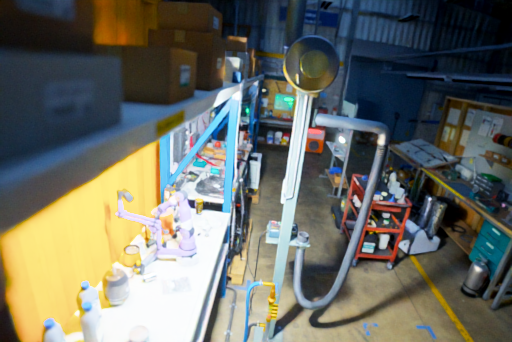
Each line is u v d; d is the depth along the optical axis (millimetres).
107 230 1816
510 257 2870
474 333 2561
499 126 3882
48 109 349
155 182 2622
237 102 2178
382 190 3550
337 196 5404
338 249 3799
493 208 3141
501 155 3646
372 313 2743
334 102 10962
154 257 1752
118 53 755
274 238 2160
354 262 3430
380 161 1863
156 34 1246
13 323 285
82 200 1510
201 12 1237
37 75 326
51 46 375
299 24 1547
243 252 3288
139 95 794
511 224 2888
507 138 3546
